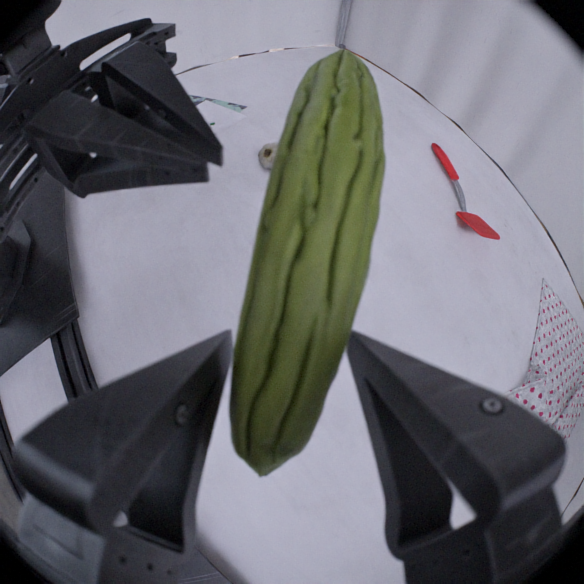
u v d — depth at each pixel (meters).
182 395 0.054
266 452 0.076
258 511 0.269
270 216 0.076
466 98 0.499
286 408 0.073
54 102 0.055
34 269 0.312
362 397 0.081
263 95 0.541
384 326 0.365
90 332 0.334
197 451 0.061
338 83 0.076
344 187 0.071
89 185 0.090
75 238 0.385
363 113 0.075
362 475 0.293
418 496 0.050
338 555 0.244
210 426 0.072
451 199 0.461
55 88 0.071
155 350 0.335
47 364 0.307
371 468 0.297
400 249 0.409
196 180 0.091
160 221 0.402
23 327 0.278
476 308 0.383
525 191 0.491
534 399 0.308
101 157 0.089
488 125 0.486
